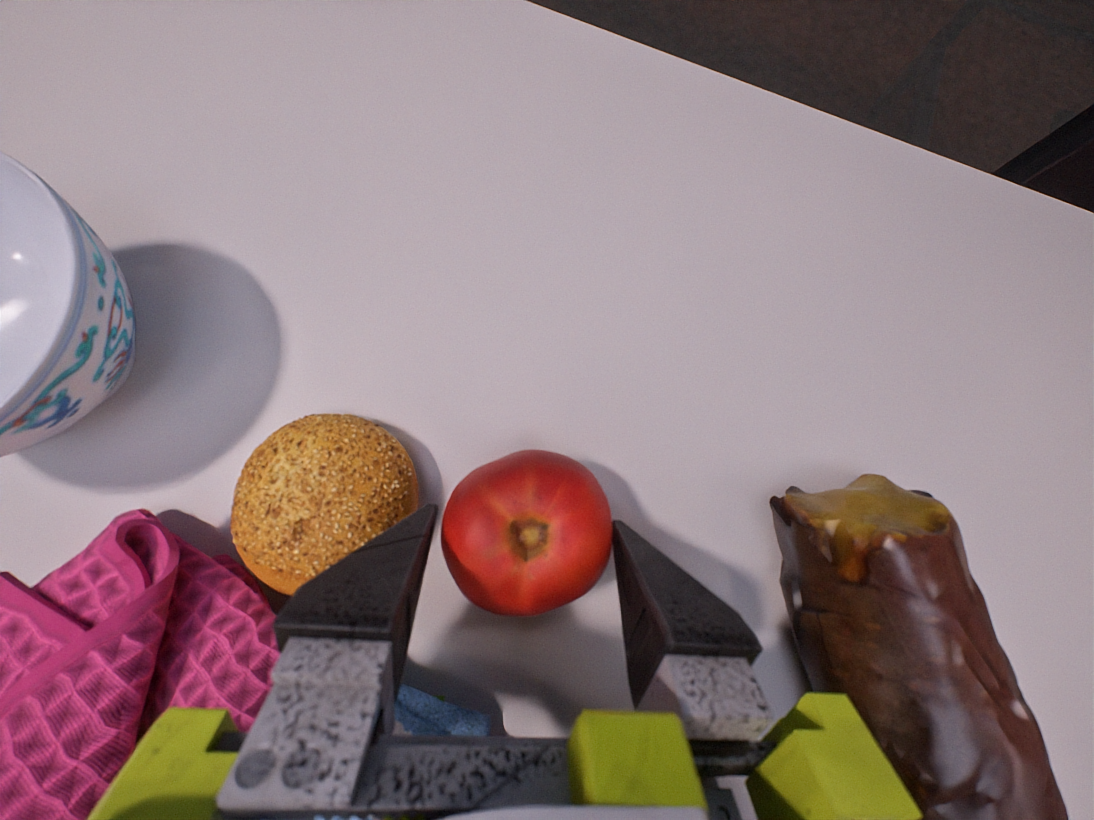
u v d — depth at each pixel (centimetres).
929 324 22.8
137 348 18.9
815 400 21.3
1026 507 21.1
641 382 20.6
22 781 11.2
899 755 14.0
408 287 20.6
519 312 20.8
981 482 21.2
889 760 14.3
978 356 22.6
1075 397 22.6
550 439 19.7
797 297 22.4
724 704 9.5
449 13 24.1
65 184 20.1
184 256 19.9
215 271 19.9
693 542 19.3
